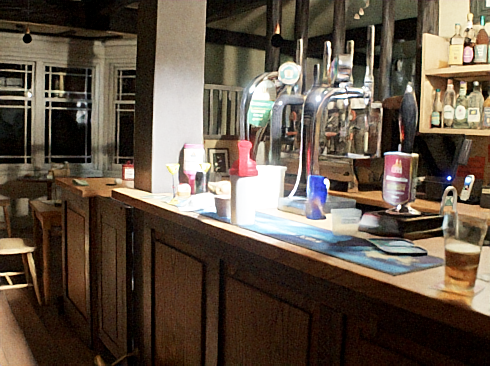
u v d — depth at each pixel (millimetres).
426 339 1054
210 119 4128
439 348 1026
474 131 2840
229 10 5472
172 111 2404
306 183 1929
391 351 1147
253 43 7721
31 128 6757
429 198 3022
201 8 2439
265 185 2027
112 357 2994
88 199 3003
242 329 1677
